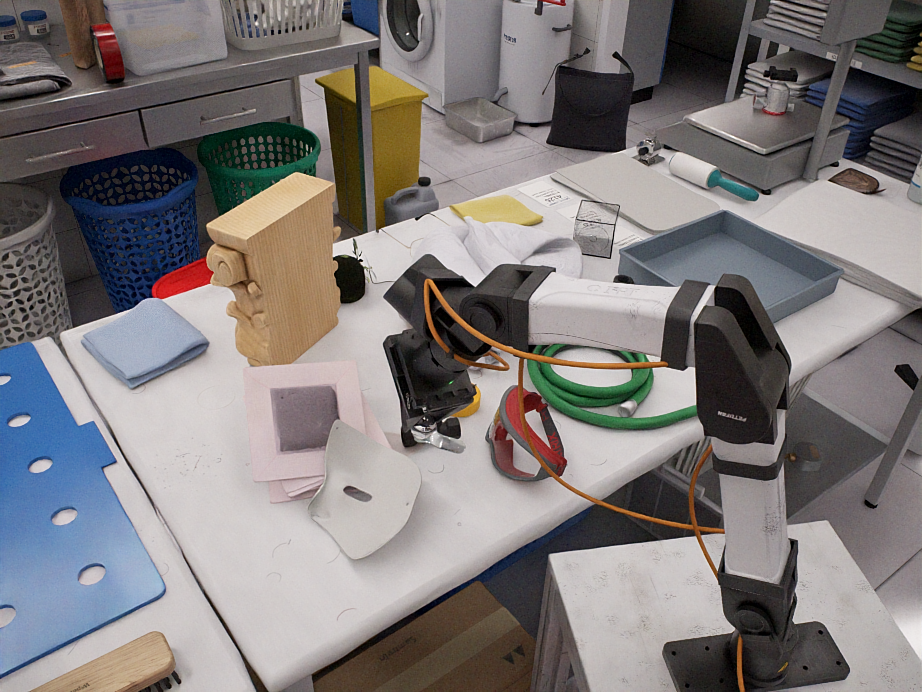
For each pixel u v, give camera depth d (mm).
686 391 1285
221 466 1131
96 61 2284
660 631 969
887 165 2768
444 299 806
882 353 2801
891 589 2031
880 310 1481
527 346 805
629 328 752
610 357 1350
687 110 4518
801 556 1063
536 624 1671
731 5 5394
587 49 3783
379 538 1021
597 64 4171
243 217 1165
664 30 4411
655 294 747
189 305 1433
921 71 2599
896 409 2571
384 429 1198
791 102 1997
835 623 984
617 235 1667
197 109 2338
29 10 2454
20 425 1183
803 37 2877
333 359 1324
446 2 3993
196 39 2485
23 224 2597
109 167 2728
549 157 3982
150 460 1136
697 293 730
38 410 1199
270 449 1068
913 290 1469
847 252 1561
